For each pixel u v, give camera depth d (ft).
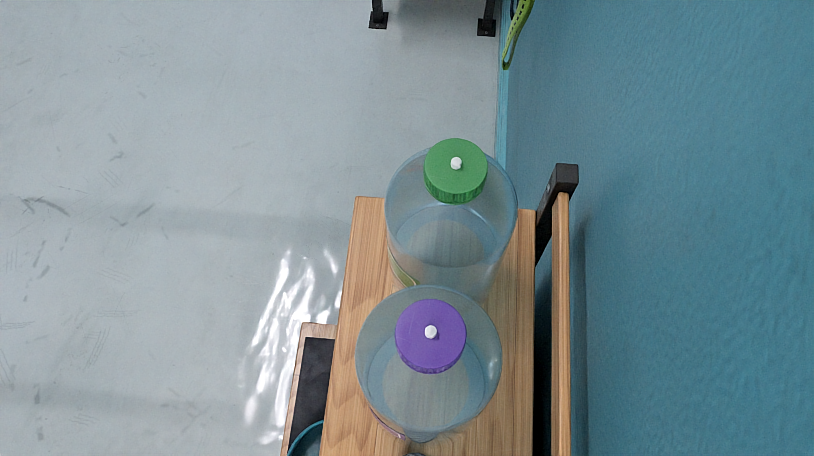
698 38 1.494
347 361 2.393
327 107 6.485
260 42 6.823
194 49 6.791
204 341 5.524
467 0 7.039
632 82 2.000
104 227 5.964
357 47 6.788
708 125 1.398
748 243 1.177
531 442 2.275
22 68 6.705
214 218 5.994
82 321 5.602
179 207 6.042
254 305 5.651
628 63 2.062
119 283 5.741
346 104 6.499
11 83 6.628
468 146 1.764
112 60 6.739
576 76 2.884
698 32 1.497
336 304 5.651
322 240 5.898
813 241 0.975
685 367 1.416
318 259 5.823
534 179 3.913
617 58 2.203
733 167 1.262
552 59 3.597
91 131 6.387
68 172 6.201
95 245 5.891
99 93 6.571
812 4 1.029
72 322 5.599
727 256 1.257
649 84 1.830
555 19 3.606
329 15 6.966
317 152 6.274
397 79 6.619
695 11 1.526
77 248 5.880
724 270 1.265
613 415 1.917
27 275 5.777
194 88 6.589
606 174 2.224
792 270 1.025
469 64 6.690
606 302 2.093
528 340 2.421
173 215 6.009
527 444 2.270
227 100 6.527
